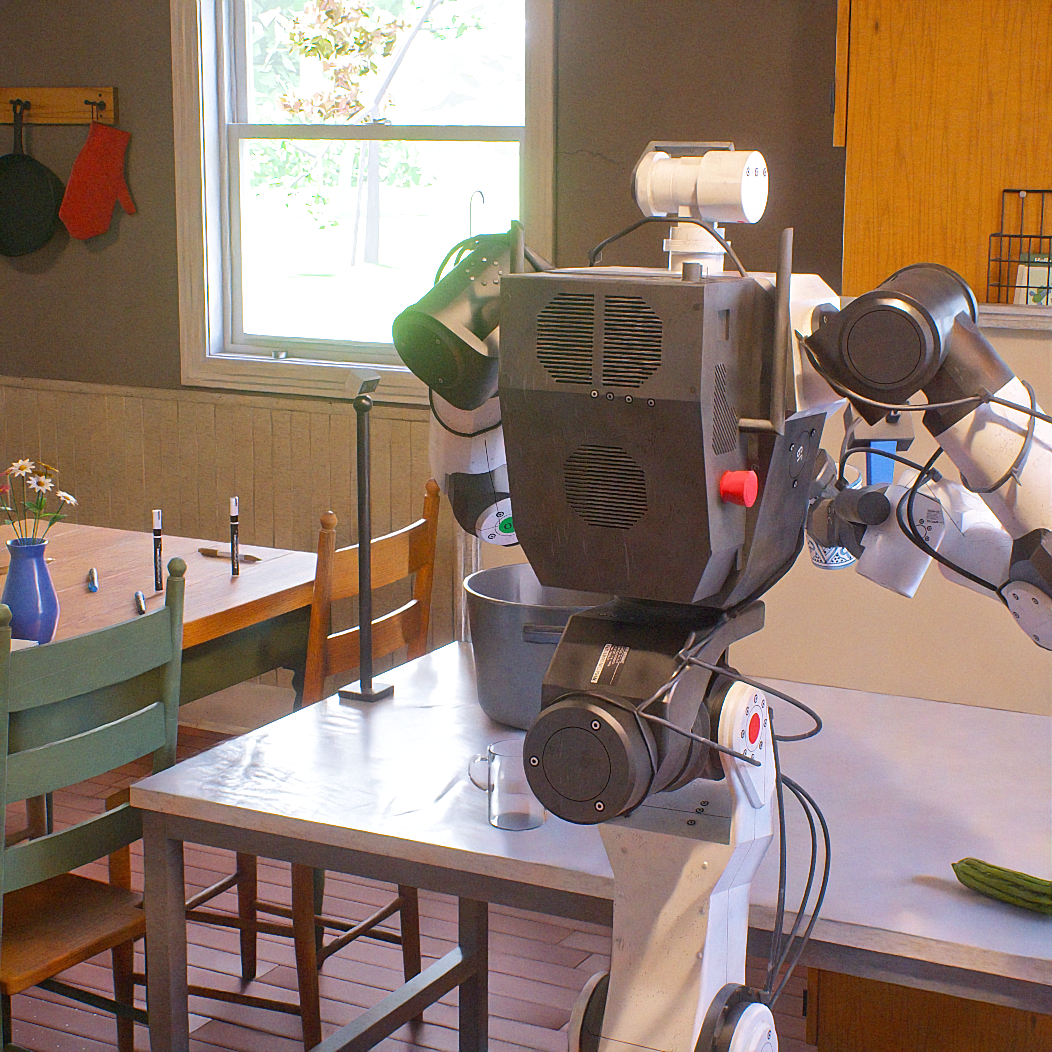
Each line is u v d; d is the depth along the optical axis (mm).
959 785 2636
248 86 5118
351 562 3235
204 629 3354
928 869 2345
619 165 4556
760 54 4360
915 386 1805
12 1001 3727
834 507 2177
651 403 1804
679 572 1857
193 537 5297
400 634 3416
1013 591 1880
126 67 5147
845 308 1812
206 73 5053
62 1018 3658
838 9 3055
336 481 5057
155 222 5185
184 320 5171
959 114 2994
